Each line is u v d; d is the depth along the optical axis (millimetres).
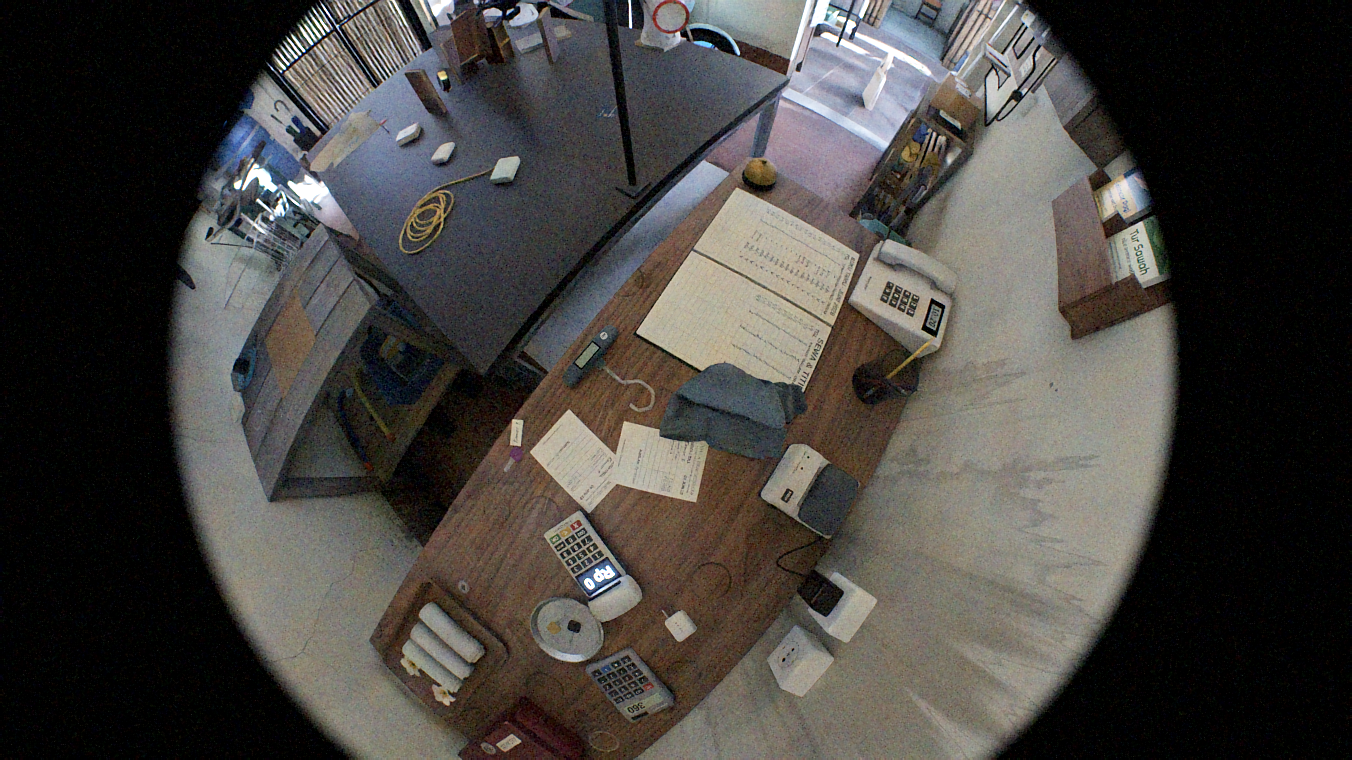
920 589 258
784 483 437
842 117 1810
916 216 1167
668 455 517
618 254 1205
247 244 964
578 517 463
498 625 434
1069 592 106
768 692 321
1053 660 83
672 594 460
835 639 312
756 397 521
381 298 991
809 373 543
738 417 509
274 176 1215
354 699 272
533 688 402
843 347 566
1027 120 440
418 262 617
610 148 693
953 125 765
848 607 301
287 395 510
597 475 508
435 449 1236
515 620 439
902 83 2077
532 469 510
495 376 1233
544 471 509
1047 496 177
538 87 787
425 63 933
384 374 940
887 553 350
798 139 1716
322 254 615
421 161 713
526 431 526
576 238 623
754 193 655
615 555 467
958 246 643
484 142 718
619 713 394
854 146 1728
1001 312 381
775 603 454
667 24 675
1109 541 95
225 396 467
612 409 537
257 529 360
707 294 578
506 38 779
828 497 428
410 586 441
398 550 755
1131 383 125
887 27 2601
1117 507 101
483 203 655
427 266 613
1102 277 155
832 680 259
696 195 1283
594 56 836
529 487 502
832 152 1697
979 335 419
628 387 546
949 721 117
